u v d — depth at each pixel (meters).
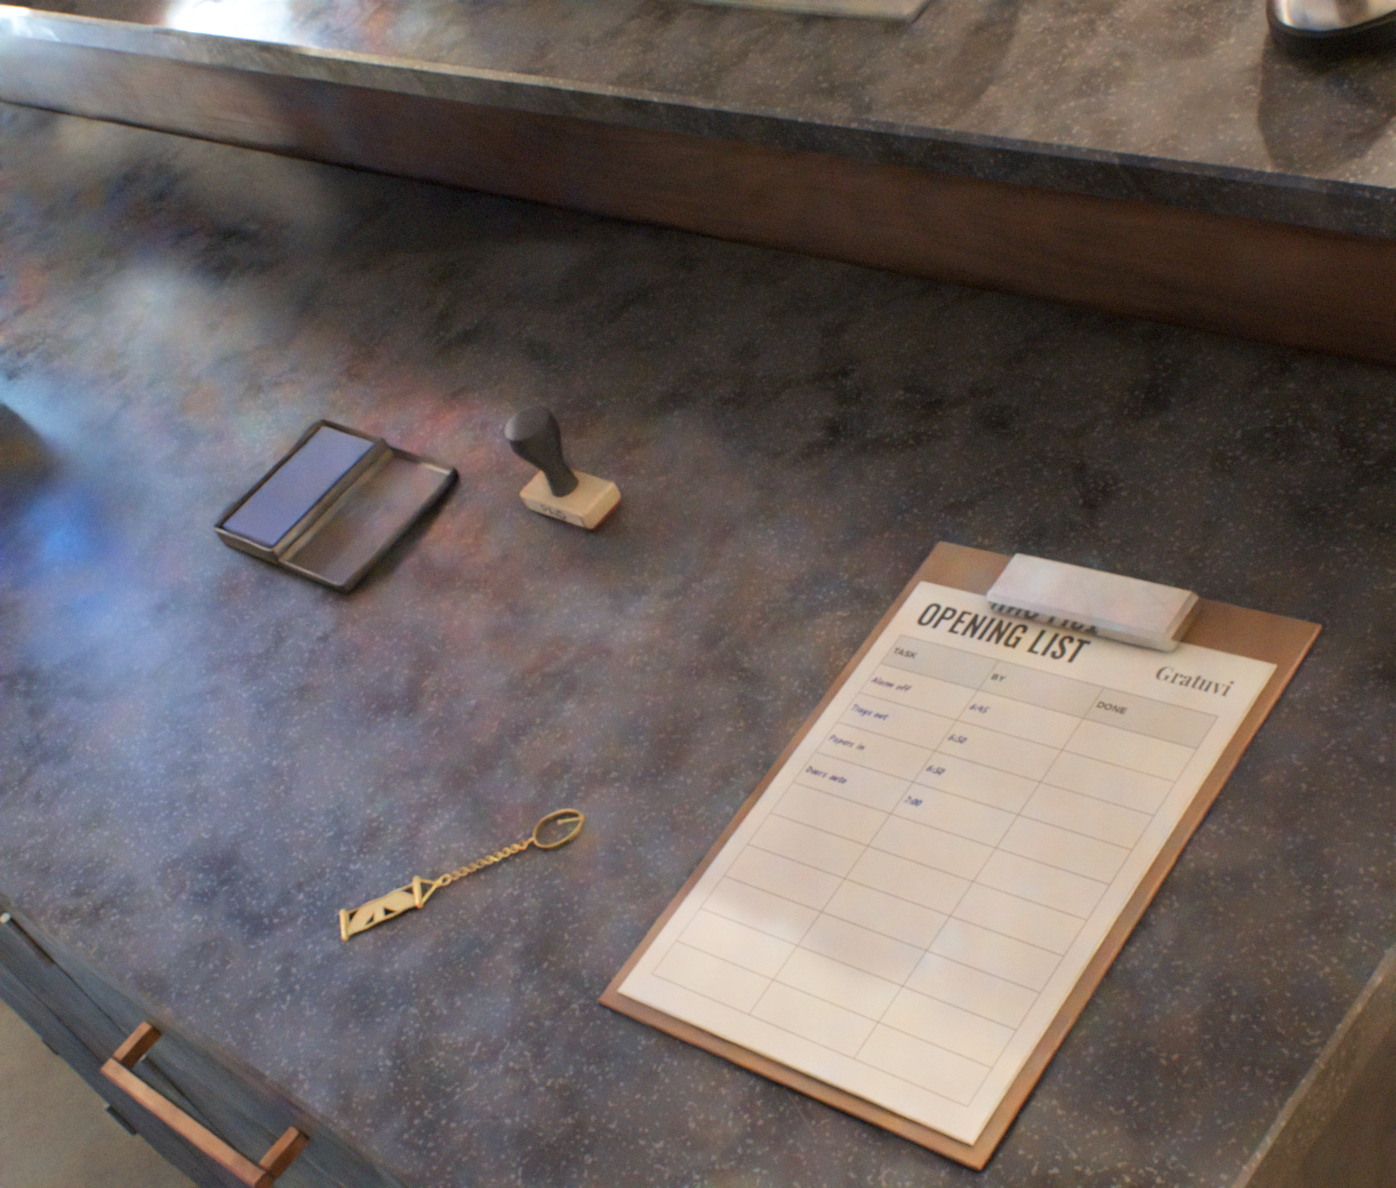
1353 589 1.088
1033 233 1.306
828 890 1.081
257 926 1.234
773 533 1.291
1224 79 1.119
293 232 1.785
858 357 1.375
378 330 1.627
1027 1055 0.972
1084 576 1.140
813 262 1.465
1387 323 1.167
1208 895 0.998
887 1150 0.972
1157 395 1.242
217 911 1.256
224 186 1.893
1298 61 1.105
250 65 1.664
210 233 1.842
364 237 1.732
